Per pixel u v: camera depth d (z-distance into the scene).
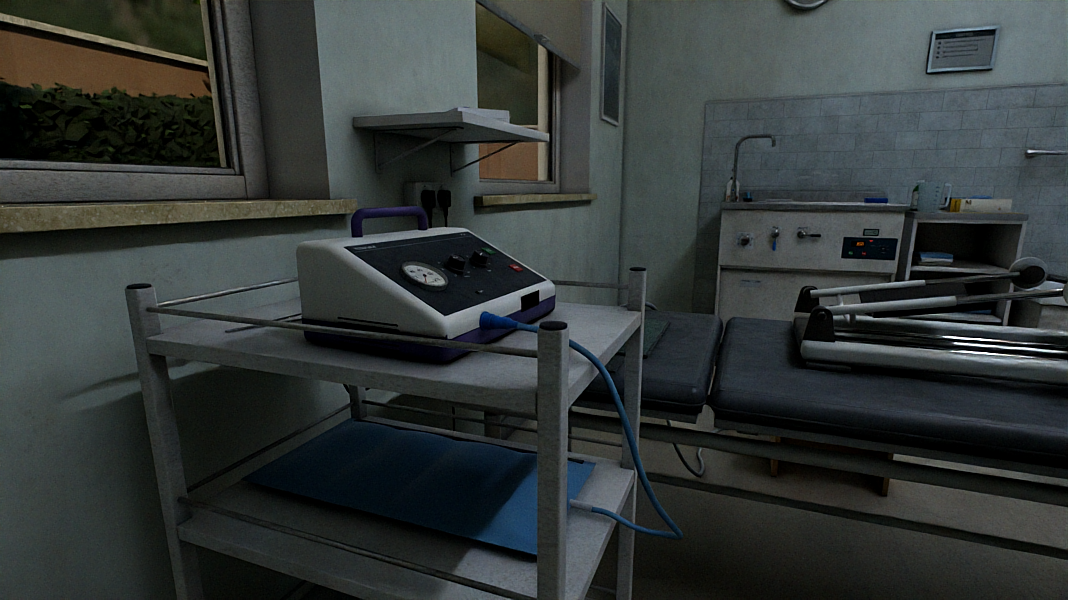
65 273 0.736
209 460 0.960
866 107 3.106
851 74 3.107
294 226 1.095
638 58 3.505
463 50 1.644
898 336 1.281
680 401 1.009
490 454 0.933
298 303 0.936
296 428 1.144
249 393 1.027
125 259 0.805
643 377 1.051
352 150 1.232
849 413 0.912
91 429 0.781
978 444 0.847
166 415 0.756
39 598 0.739
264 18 1.146
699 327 1.430
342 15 1.170
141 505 0.856
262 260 1.030
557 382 0.510
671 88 3.470
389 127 1.235
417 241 0.754
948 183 3.040
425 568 0.636
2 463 0.689
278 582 1.133
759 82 3.284
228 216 0.917
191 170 1.073
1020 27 2.802
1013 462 0.846
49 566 0.746
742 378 1.044
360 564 0.702
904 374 1.061
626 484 0.892
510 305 0.715
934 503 1.726
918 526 1.201
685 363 1.134
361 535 0.761
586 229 3.009
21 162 0.826
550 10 2.398
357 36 1.217
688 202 3.576
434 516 0.769
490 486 0.850
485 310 0.662
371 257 0.650
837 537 1.558
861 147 3.155
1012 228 2.684
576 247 2.864
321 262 0.644
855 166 3.185
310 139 1.167
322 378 0.619
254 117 1.184
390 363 0.614
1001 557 1.472
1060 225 2.900
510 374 0.577
